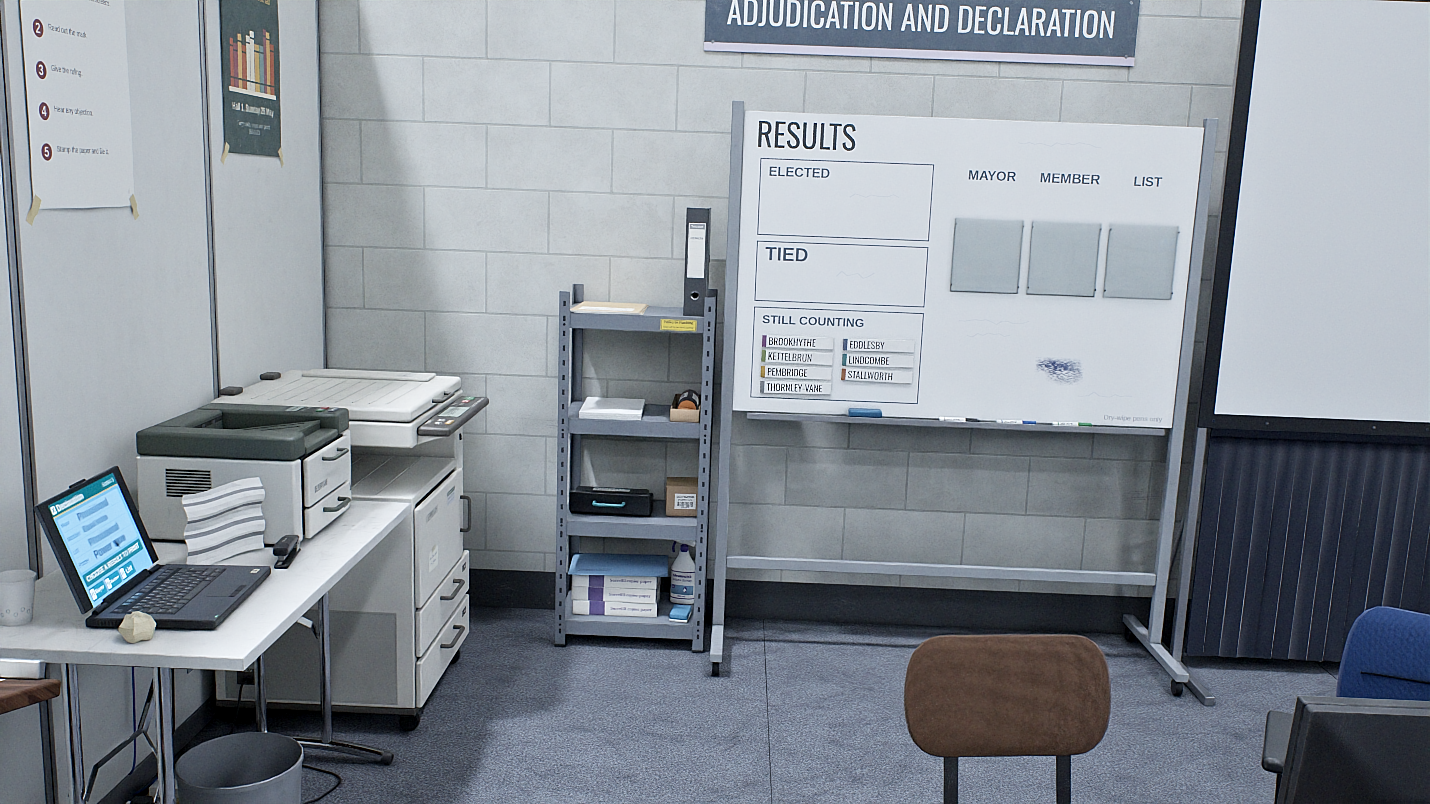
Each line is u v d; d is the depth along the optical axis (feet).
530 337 14.095
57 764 8.775
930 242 12.769
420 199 13.830
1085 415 13.073
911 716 7.185
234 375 11.594
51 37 8.293
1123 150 12.556
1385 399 12.917
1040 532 14.396
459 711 11.758
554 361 14.141
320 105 13.592
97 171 8.939
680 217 13.807
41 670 4.391
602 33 13.455
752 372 13.062
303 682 11.079
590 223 13.840
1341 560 13.276
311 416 9.962
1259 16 12.237
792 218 12.753
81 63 8.673
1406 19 12.210
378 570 10.867
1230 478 13.142
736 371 13.063
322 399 10.872
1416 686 7.375
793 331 12.972
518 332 14.087
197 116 10.592
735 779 10.603
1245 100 12.389
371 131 13.702
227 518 8.793
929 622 14.626
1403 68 12.297
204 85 10.676
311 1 13.223
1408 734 3.742
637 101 13.581
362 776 10.403
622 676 12.755
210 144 10.843
